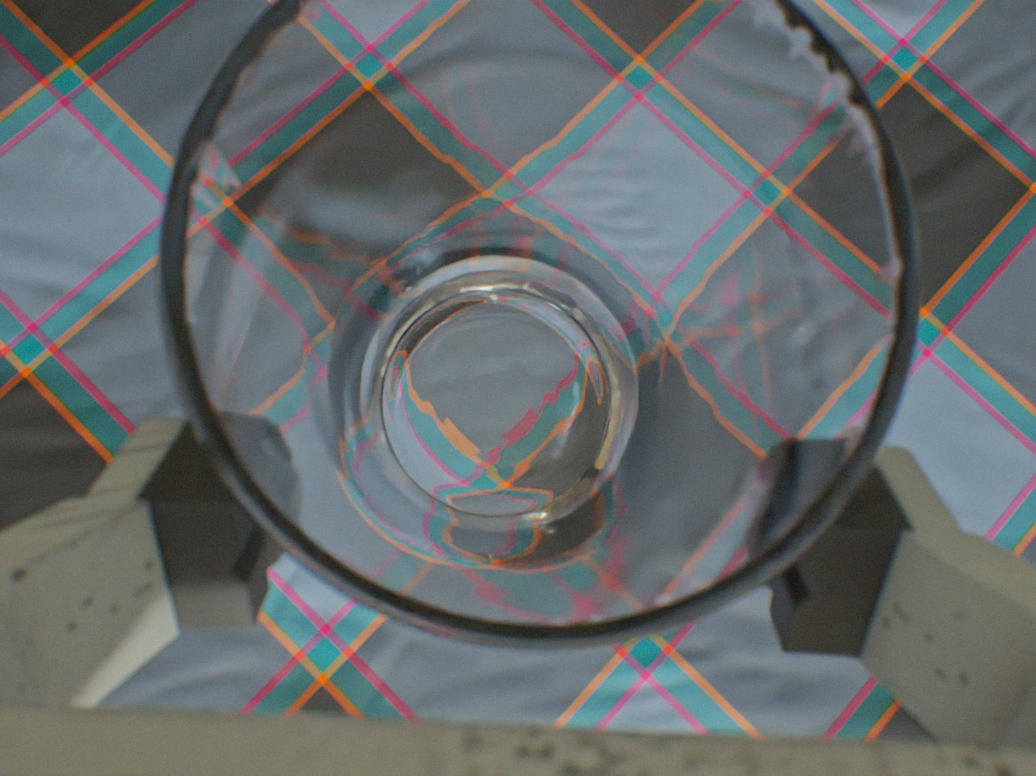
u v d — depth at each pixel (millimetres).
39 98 366
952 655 80
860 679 341
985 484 361
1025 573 77
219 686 323
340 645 330
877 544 84
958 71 401
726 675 338
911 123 393
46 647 78
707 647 339
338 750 50
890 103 395
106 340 347
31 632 76
